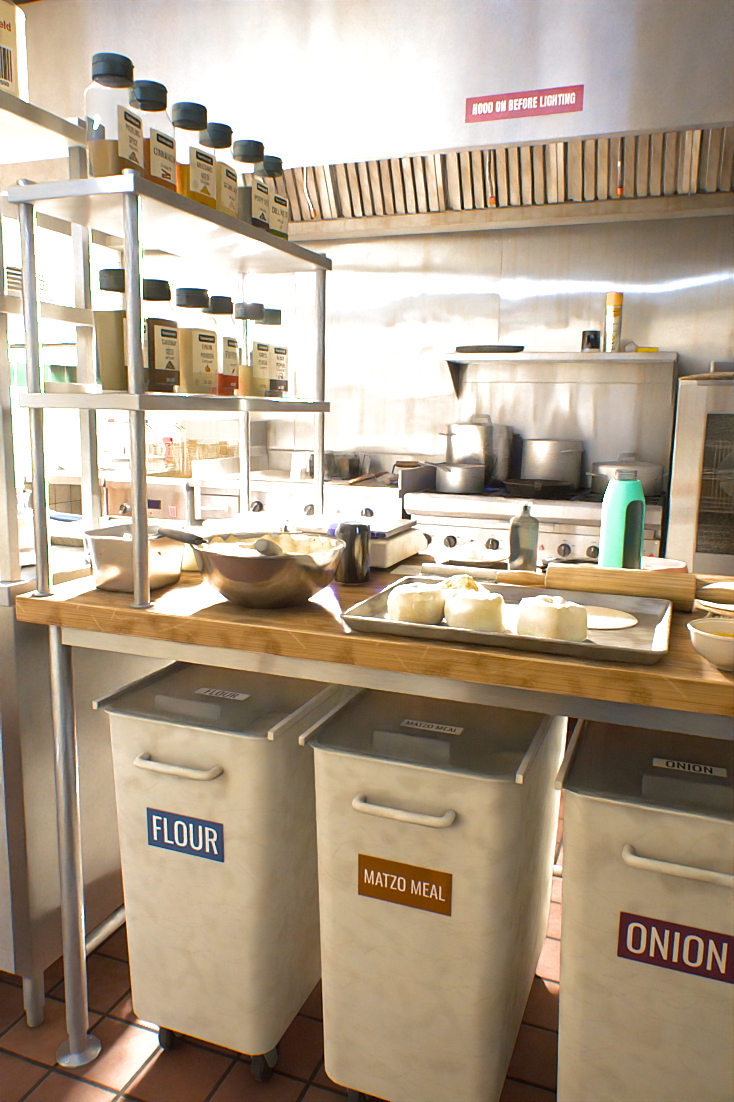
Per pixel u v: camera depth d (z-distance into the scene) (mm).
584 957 1190
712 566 2796
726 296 3323
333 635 1217
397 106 2545
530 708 1156
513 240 3585
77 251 1570
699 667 1088
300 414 4066
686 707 1051
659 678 1058
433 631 1181
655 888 1134
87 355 1600
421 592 1256
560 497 3145
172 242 1618
